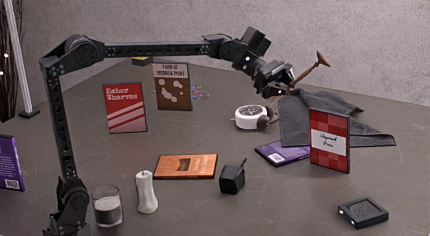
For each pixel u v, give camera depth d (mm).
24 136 2640
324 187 2172
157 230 2033
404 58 2827
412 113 2573
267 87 1968
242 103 2756
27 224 2107
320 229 1979
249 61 2012
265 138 2485
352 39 2914
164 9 3360
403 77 2861
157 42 1900
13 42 2684
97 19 3608
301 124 2533
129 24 3510
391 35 2817
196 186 2233
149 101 2838
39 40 3895
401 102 2661
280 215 2055
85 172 2364
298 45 3058
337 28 2930
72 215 1911
